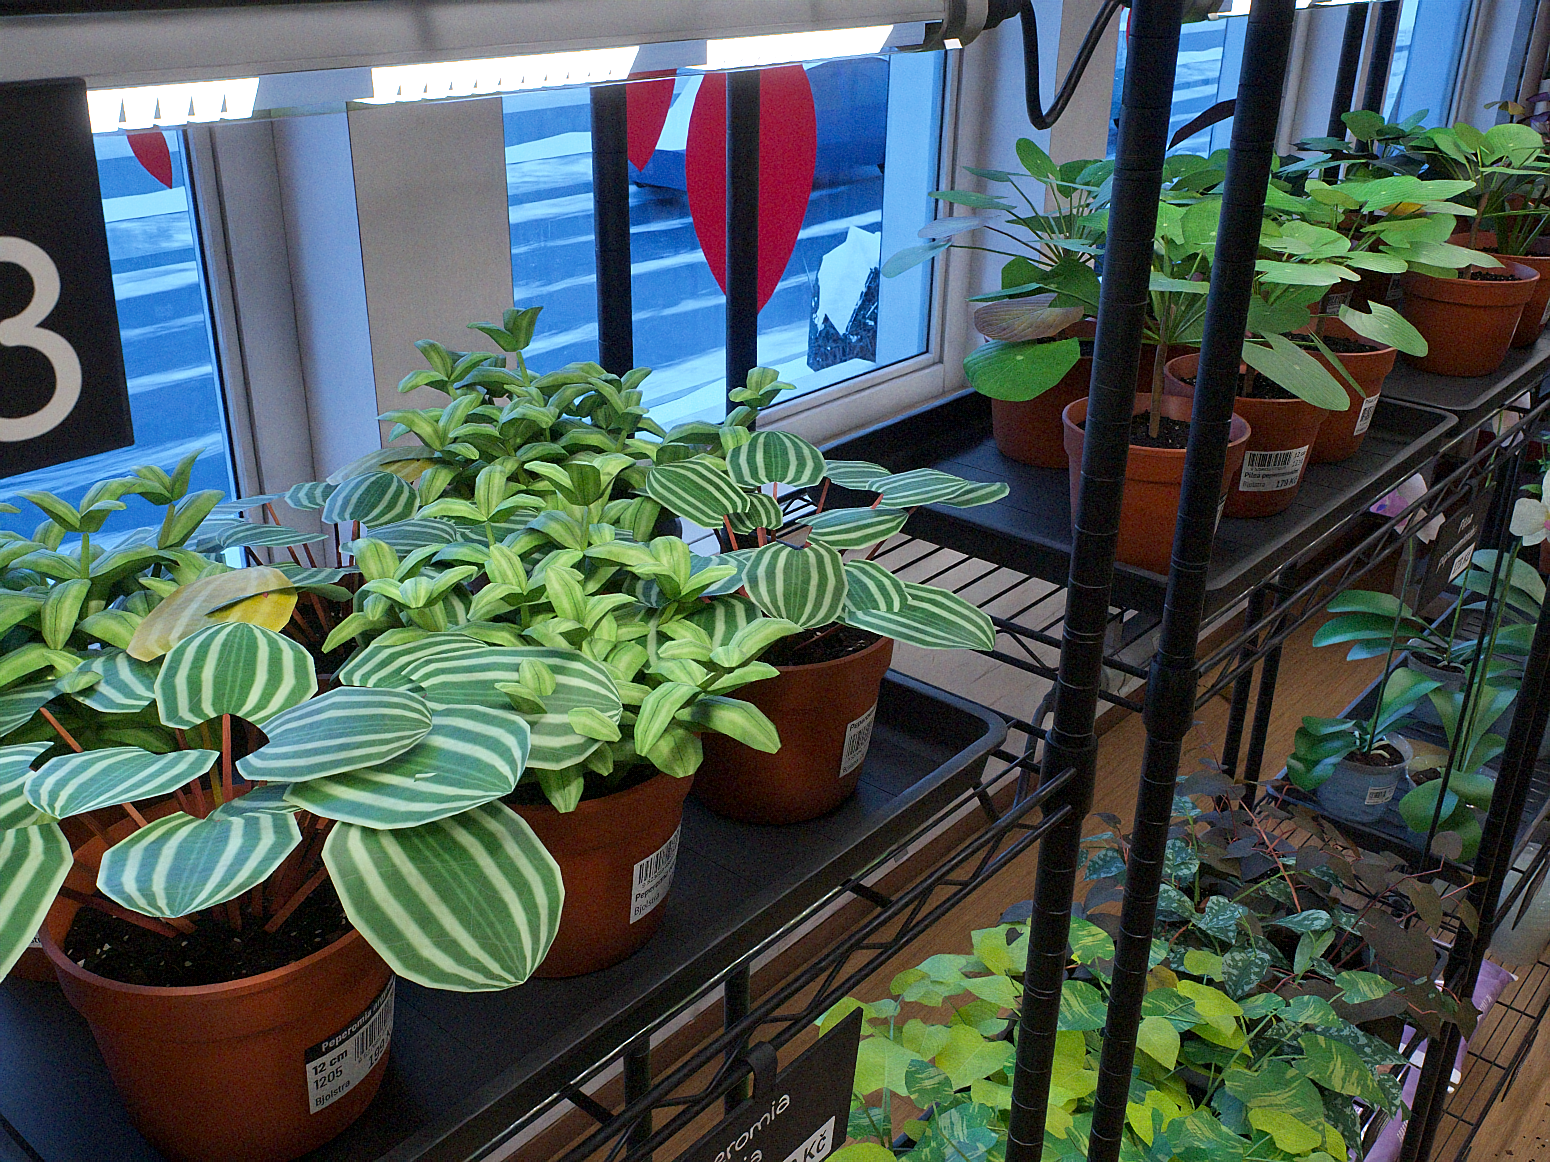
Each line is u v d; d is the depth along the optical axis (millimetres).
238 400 1678
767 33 479
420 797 399
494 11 401
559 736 451
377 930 373
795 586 547
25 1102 482
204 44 341
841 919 2760
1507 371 1267
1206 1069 1391
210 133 1566
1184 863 1595
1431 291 1225
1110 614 858
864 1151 1186
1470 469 1081
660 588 550
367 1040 460
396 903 377
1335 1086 1307
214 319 1642
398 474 645
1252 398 908
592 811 494
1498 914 1788
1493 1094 2258
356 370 1644
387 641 494
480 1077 495
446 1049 507
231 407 1679
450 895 384
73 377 277
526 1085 461
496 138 1659
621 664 517
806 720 600
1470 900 1674
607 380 712
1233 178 660
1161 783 790
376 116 1535
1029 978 751
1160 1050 1303
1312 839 3090
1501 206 1294
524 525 609
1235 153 656
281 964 437
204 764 407
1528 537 1682
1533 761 1667
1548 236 1793
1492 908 1753
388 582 504
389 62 377
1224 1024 1284
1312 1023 1281
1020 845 665
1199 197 1024
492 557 518
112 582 527
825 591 549
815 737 607
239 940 448
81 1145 466
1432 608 3716
